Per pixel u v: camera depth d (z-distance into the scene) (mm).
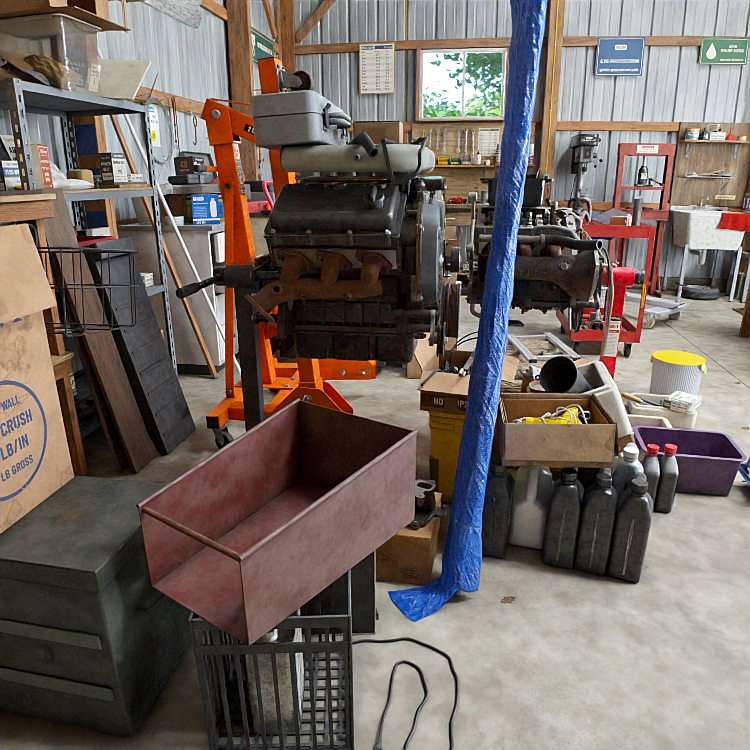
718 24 5342
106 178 2595
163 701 1298
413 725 1236
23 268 1147
